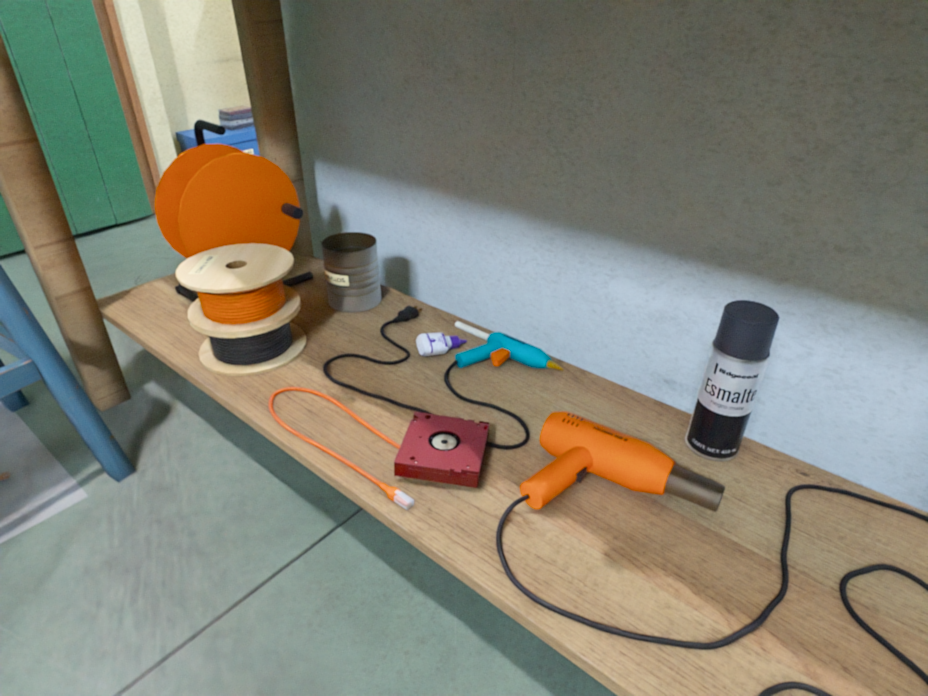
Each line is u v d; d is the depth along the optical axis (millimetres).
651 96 812
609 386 892
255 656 741
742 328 661
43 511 937
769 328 656
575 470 686
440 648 751
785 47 691
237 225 1058
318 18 1161
